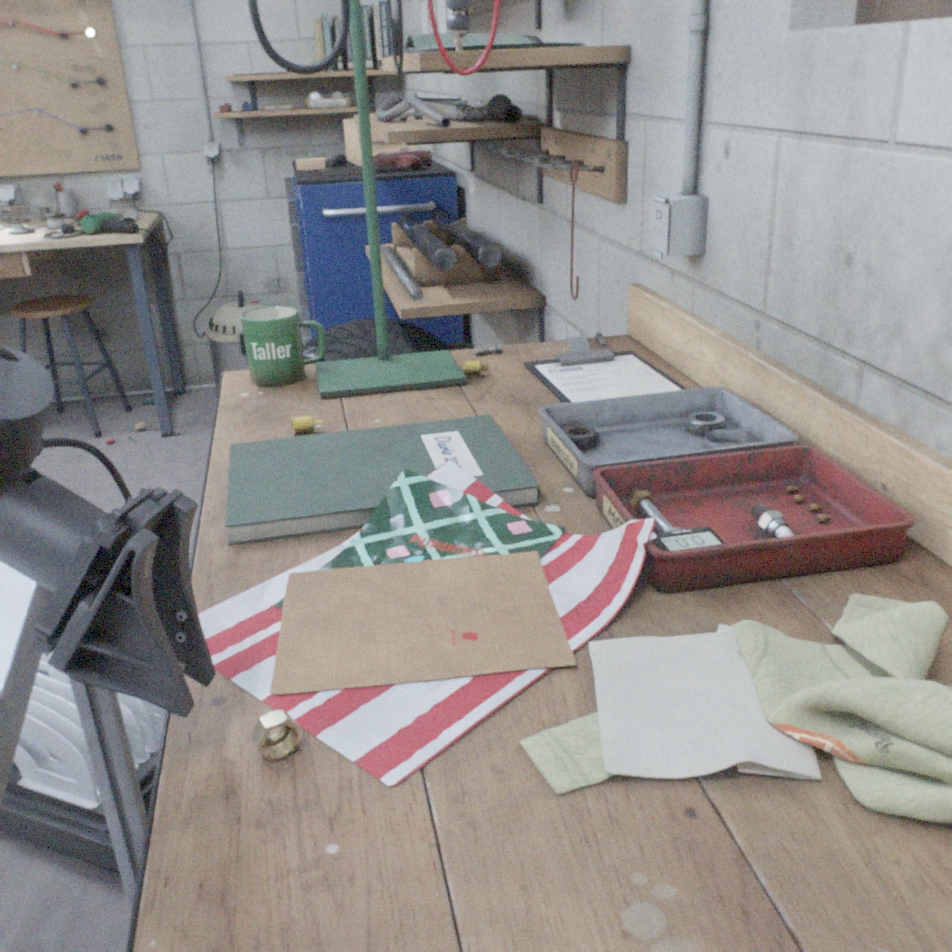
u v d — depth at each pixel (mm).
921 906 474
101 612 546
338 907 487
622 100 1422
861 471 889
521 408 1183
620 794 554
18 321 3925
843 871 496
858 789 536
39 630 541
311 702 644
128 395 4130
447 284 2146
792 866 501
